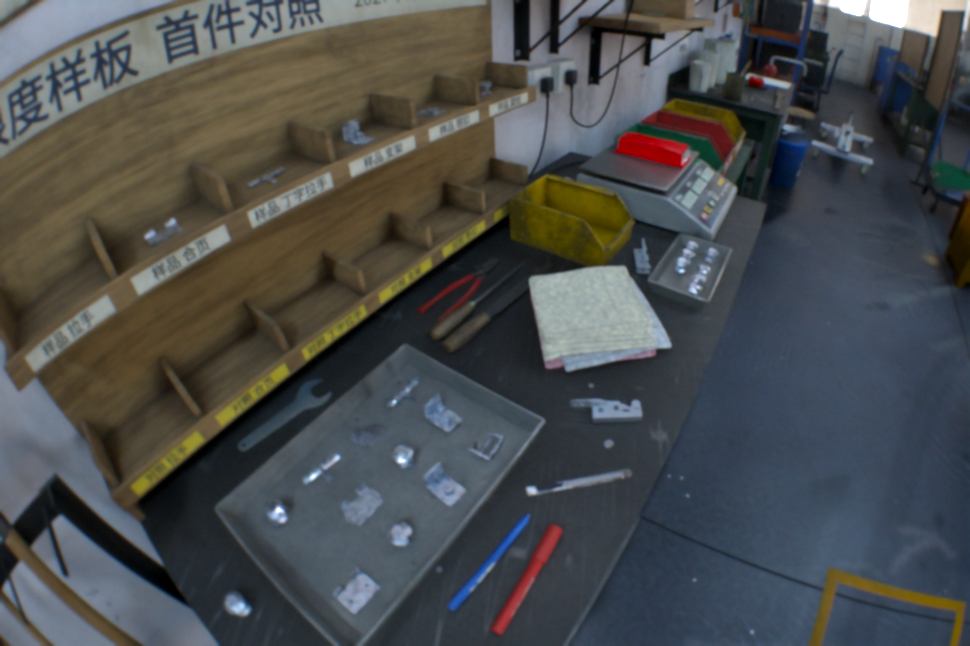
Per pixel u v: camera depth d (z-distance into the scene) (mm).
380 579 406
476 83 770
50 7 231
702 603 991
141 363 465
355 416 589
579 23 1237
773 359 1756
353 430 558
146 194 427
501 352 707
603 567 433
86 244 366
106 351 413
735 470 1342
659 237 1002
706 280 871
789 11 3518
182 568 361
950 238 2655
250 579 377
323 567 408
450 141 914
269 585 377
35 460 311
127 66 350
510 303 790
